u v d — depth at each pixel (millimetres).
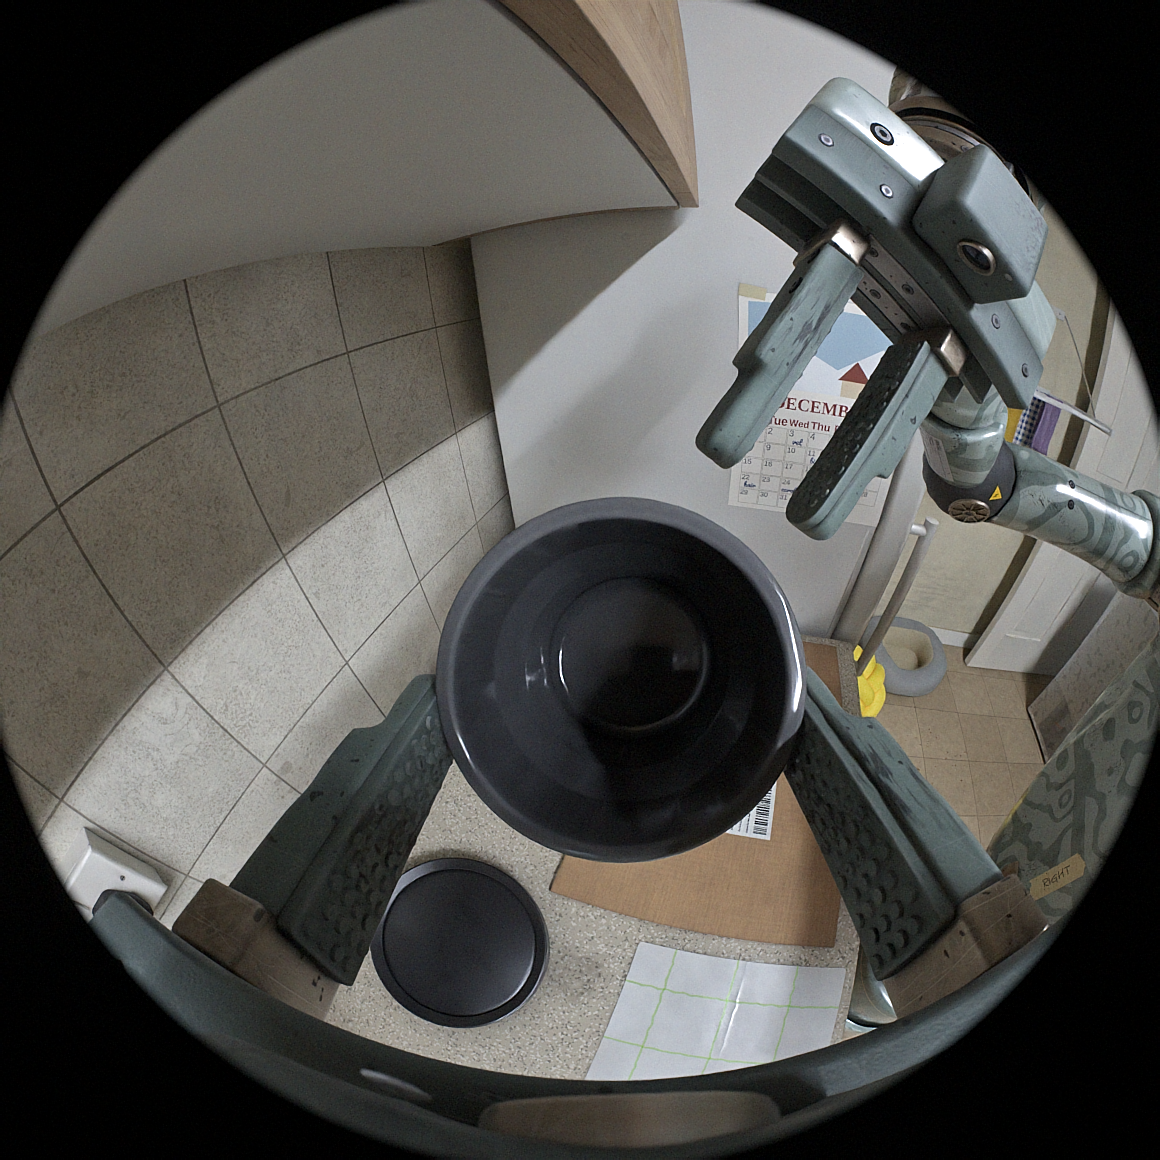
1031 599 1071
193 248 118
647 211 321
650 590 152
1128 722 115
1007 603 1137
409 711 80
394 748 68
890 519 429
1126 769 97
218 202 88
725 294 354
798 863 315
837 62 125
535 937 283
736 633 105
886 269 76
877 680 1140
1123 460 557
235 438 245
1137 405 421
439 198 206
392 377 397
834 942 239
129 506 169
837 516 102
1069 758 181
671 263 352
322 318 289
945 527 1244
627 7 54
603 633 153
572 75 75
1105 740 138
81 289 69
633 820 86
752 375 93
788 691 72
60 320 74
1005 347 64
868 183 54
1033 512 195
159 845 175
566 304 419
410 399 433
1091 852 94
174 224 82
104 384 128
